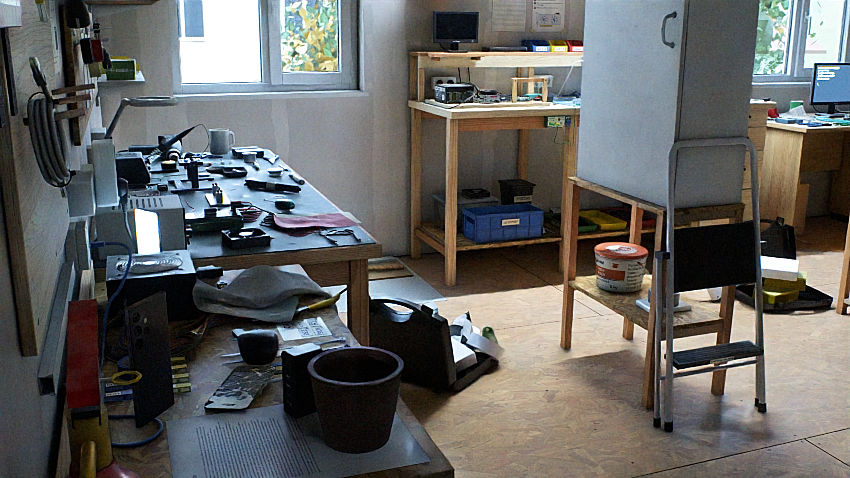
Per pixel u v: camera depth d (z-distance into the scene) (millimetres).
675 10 2575
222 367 1243
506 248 4903
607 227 4514
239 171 2799
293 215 2223
